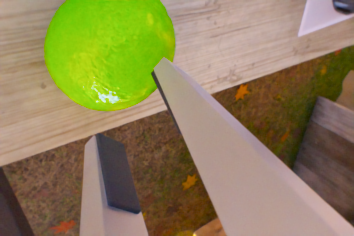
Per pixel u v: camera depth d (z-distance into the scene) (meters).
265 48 0.277
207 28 0.227
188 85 0.093
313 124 2.202
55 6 0.162
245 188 0.064
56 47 0.138
